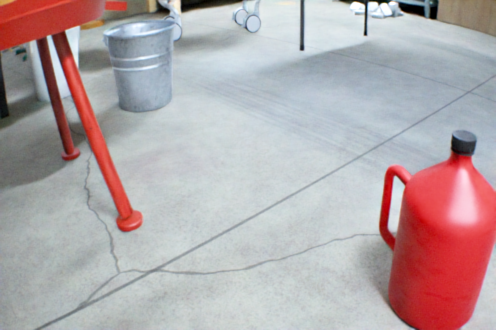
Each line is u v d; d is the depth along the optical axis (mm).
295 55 2145
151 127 1385
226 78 1826
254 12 2660
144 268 788
